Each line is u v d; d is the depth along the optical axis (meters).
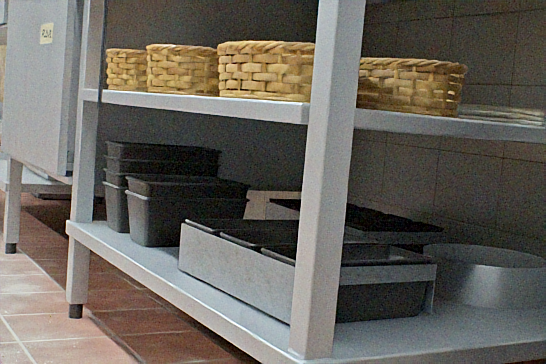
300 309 0.934
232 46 1.124
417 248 1.593
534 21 1.590
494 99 1.680
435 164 1.835
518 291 1.285
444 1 1.823
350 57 0.903
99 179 1.821
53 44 1.847
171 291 1.248
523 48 1.613
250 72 1.094
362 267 1.096
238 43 1.104
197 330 1.795
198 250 1.289
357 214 1.739
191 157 1.723
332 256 0.925
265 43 1.062
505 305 1.284
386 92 1.167
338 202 0.920
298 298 0.939
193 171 1.730
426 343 1.042
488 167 1.689
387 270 1.121
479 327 1.151
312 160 0.921
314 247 0.913
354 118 0.918
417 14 1.905
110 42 1.794
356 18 0.901
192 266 1.306
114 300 1.993
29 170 2.822
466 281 1.294
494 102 1.679
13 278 2.124
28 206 3.468
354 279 1.091
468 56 1.751
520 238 1.607
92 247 1.612
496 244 1.663
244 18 1.955
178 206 1.557
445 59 1.815
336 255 0.928
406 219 1.726
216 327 1.105
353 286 1.101
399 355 0.984
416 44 1.906
